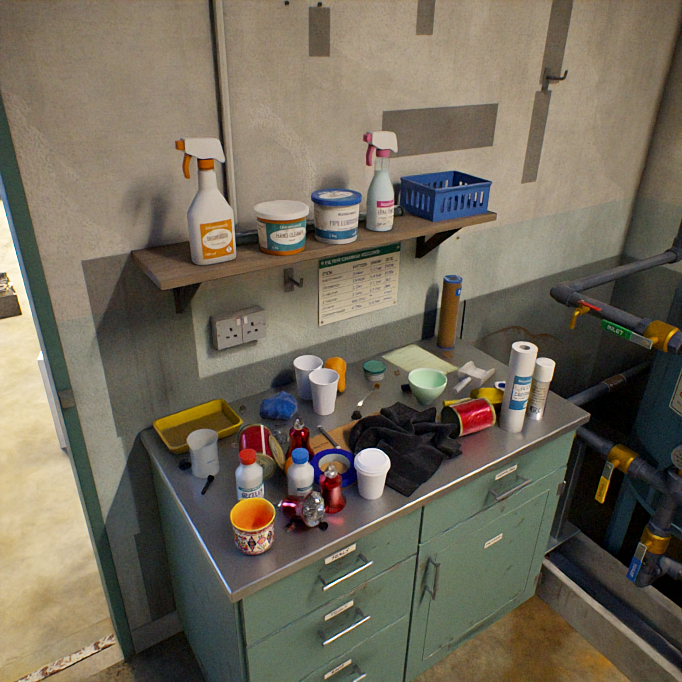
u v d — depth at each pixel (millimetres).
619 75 2083
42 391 3249
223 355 1624
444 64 1642
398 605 1529
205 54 1278
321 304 1741
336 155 1566
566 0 1799
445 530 1517
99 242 1314
